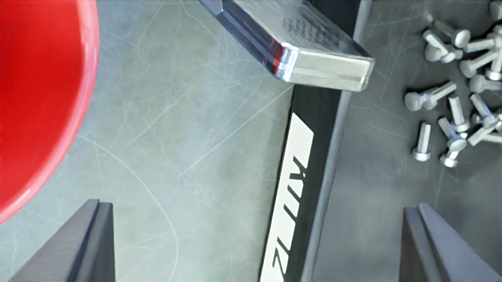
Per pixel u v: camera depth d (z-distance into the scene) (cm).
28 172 25.7
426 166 44.0
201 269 42.2
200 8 36.4
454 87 41.7
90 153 37.4
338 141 36.5
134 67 36.5
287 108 40.1
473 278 12.8
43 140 25.7
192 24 36.6
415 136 42.9
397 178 43.7
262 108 39.6
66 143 25.4
